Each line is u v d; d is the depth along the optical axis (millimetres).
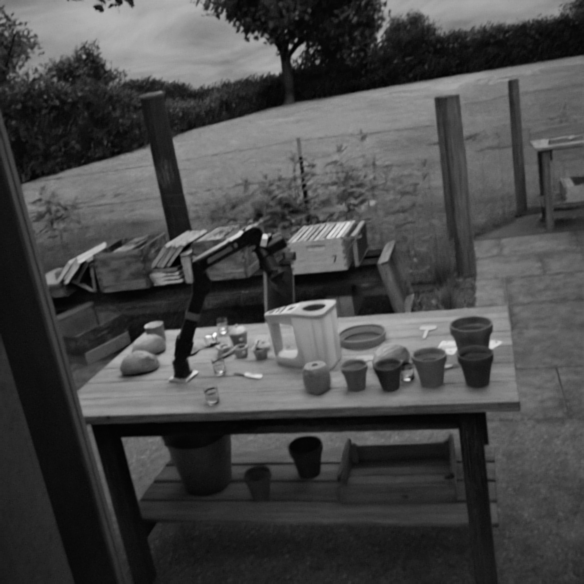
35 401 962
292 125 27983
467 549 2609
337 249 4961
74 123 25974
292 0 43180
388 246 5271
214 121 39415
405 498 2515
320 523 2517
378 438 3493
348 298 5143
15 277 913
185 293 5568
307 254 5033
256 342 2738
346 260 4970
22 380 954
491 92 26131
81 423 995
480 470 2196
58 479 996
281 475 2846
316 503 2619
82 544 1025
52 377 951
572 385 3681
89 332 5228
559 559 2479
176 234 6272
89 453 1008
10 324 932
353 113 28880
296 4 43840
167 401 2434
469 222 5605
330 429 2302
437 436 3417
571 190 6518
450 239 6658
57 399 960
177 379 2579
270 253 2530
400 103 29444
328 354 2437
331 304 2464
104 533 1020
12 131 22694
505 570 2472
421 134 15760
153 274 5440
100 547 1025
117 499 2602
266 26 45062
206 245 5252
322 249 4993
